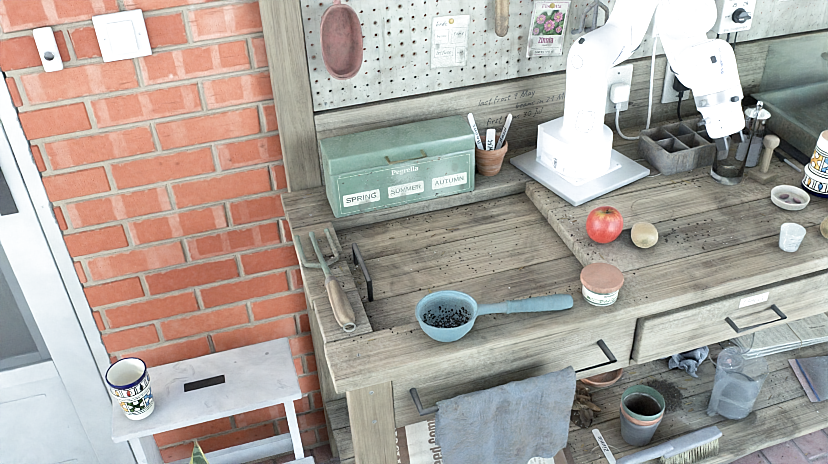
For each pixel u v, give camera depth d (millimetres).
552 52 1581
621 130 1728
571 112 1491
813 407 1859
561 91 1631
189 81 1434
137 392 1522
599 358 1334
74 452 1878
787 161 1579
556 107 1651
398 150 1438
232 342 1814
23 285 1568
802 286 1368
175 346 1771
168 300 1693
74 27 1315
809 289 1380
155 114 1446
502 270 1380
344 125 1524
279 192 1626
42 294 1594
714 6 1223
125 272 1620
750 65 1745
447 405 1197
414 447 1763
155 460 1757
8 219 1478
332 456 2090
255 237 1669
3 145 1394
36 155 1420
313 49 1427
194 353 1799
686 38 1284
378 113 1531
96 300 1637
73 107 1391
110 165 1477
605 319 1234
